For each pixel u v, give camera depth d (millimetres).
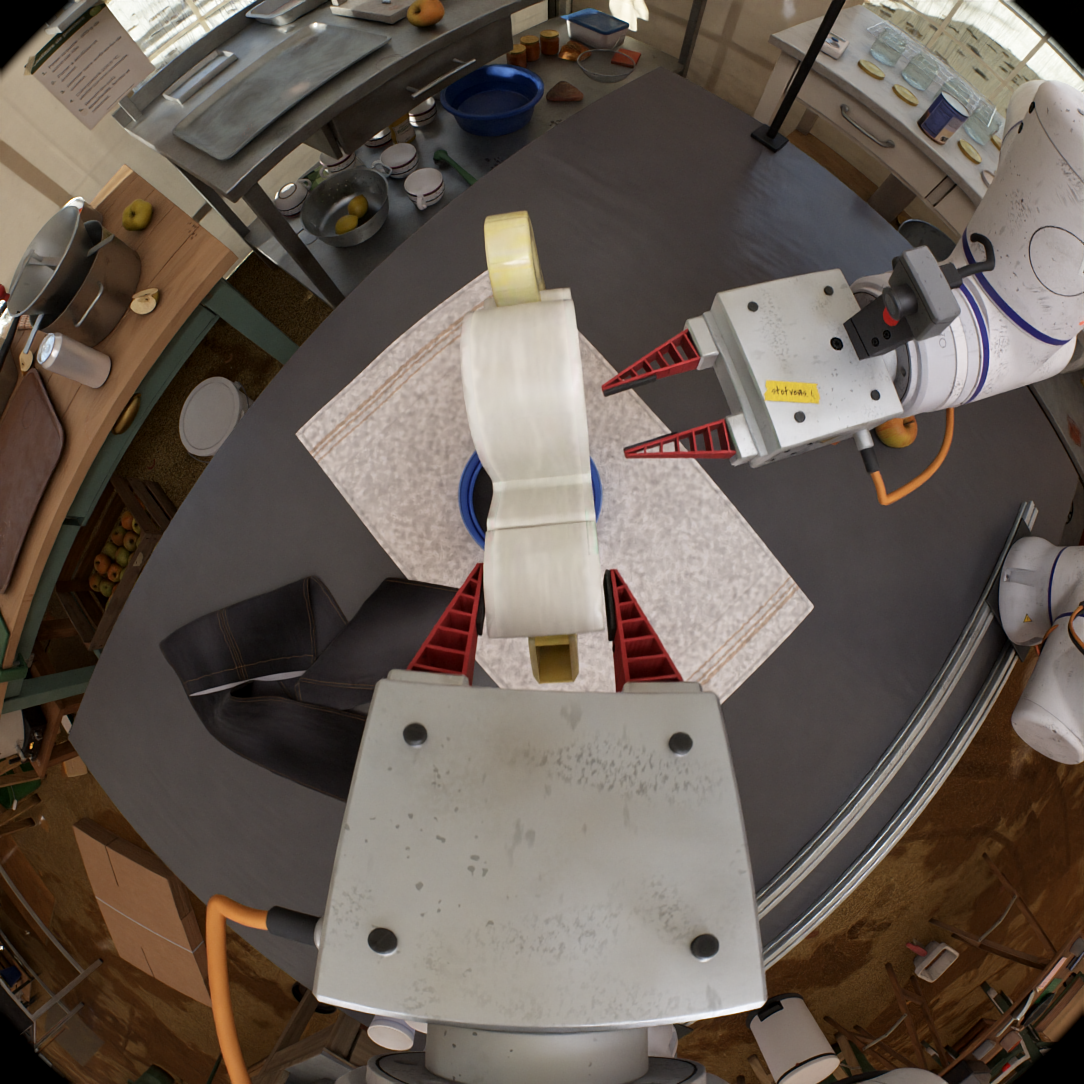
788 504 650
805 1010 1188
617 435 652
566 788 106
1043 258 127
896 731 634
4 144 336
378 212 1054
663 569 645
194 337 779
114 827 1356
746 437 254
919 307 165
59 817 1358
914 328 180
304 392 665
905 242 665
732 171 672
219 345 1417
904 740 608
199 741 648
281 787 644
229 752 647
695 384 658
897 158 658
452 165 1148
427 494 653
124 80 449
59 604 1394
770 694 641
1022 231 130
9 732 841
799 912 624
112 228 655
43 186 541
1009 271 155
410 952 74
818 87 639
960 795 1320
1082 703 330
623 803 103
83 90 378
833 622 643
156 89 557
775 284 232
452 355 659
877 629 641
